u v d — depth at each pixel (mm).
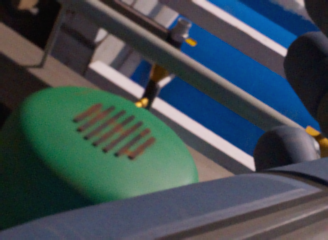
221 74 3187
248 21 3355
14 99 1388
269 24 3388
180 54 1318
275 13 3449
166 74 2541
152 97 2580
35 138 899
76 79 1426
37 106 953
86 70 2740
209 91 1312
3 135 928
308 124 3189
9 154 899
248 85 3195
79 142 924
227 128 3117
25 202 880
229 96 1308
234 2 3394
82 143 925
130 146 971
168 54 1310
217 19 2549
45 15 2918
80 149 916
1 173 906
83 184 881
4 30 1431
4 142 916
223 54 3227
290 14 3488
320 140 1303
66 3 1317
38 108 949
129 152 962
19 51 1397
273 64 2560
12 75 1371
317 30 3488
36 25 2888
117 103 1057
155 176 959
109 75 2727
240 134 3119
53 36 1361
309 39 153
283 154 155
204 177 1379
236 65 3220
